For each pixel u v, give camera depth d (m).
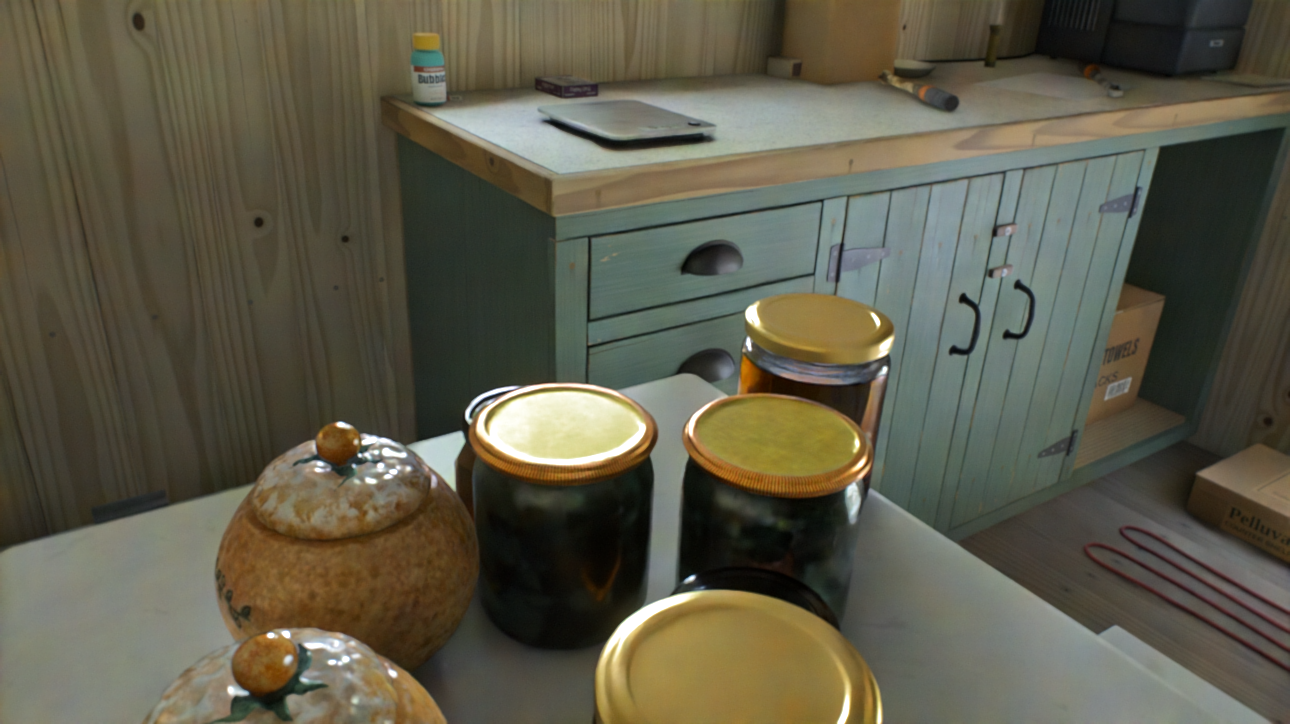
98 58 1.249
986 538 2.035
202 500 0.567
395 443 0.437
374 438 0.433
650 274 1.210
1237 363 2.314
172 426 1.485
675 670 0.288
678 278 1.239
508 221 1.211
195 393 1.485
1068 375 1.895
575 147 1.193
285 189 1.444
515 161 1.117
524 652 0.461
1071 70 2.058
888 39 1.793
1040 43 2.220
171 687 0.298
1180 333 2.318
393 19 1.438
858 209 1.378
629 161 1.136
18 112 1.223
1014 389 1.802
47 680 0.432
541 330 1.195
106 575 0.501
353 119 1.461
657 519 0.567
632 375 1.258
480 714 0.424
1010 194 1.565
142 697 0.425
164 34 1.280
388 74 1.465
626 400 0.471
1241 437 2.342
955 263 1.553
